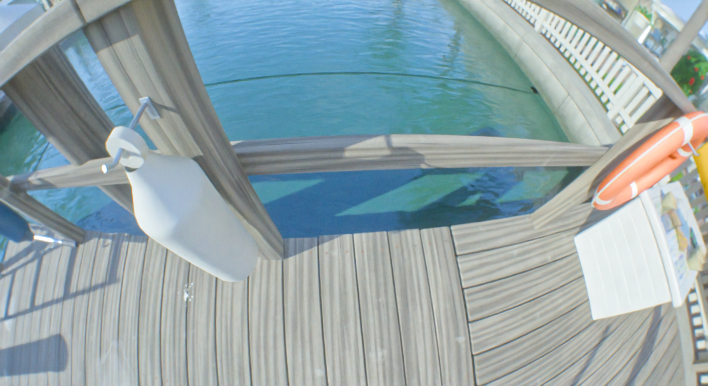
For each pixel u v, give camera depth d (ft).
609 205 1.891
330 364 2.416
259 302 2.707
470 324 2.730
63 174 1.319
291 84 7.452
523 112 8.009
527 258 3.223
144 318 2.275
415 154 1.806
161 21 0.594
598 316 2.500
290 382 2.244
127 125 6.275
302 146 1.647
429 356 2.515
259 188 5.536
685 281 1.134
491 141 1.838
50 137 0.971
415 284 2.991
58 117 0.961
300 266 2.999
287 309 2.708
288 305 2.735
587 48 6.542
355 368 2.412
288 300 2.766
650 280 1.622
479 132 7.079
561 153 1.965
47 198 4.316
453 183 6.032
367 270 3.048
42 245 2.205
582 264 3.127
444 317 2.776
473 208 5.714
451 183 6.027
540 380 2.208
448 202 5.746
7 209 0.974
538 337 2.571
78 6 0.276
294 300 2.774
